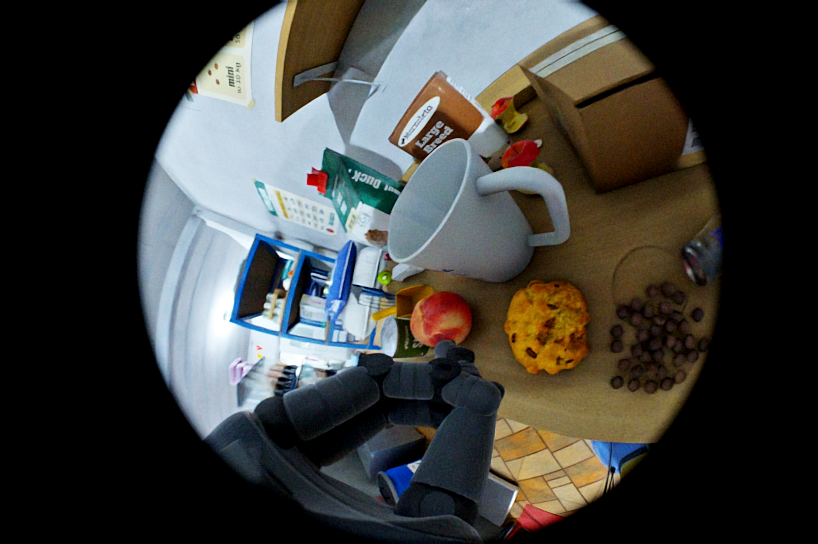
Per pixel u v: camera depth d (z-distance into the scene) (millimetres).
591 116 55
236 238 1395
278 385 1095
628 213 87
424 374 72
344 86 235
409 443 891
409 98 283
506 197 121
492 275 166
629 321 70
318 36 75
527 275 176
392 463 715
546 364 102
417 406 73
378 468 630
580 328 94
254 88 144
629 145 54
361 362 76
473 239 110
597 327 94
